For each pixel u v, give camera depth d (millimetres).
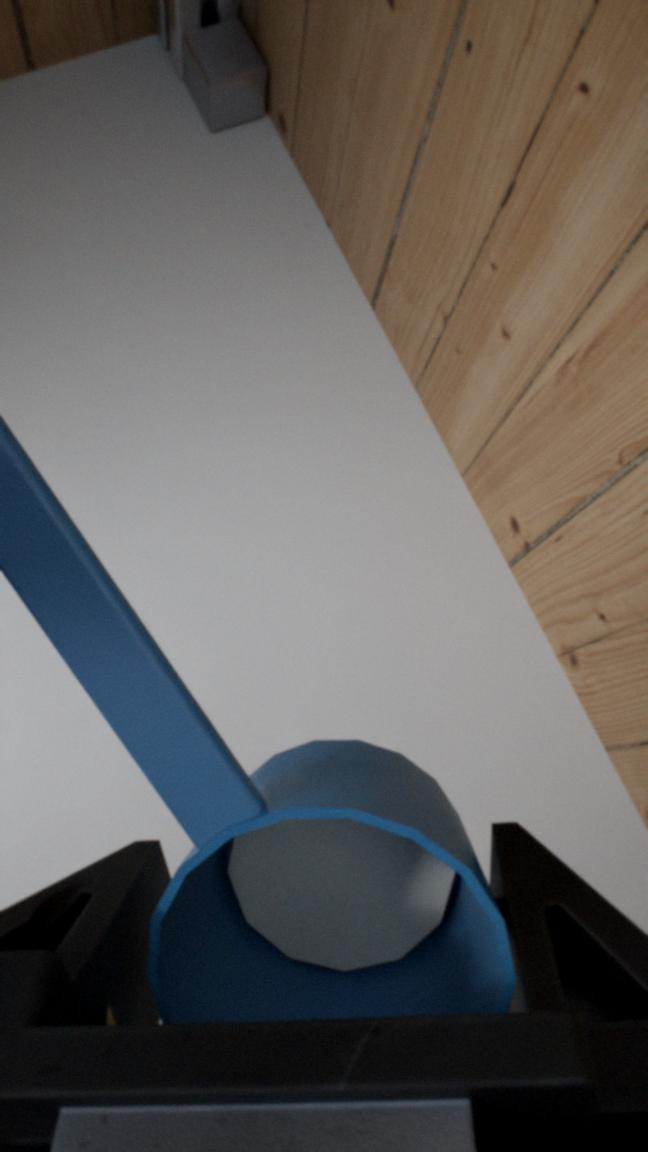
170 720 115
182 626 437
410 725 436
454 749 435
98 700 116
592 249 290
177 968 129
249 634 439
